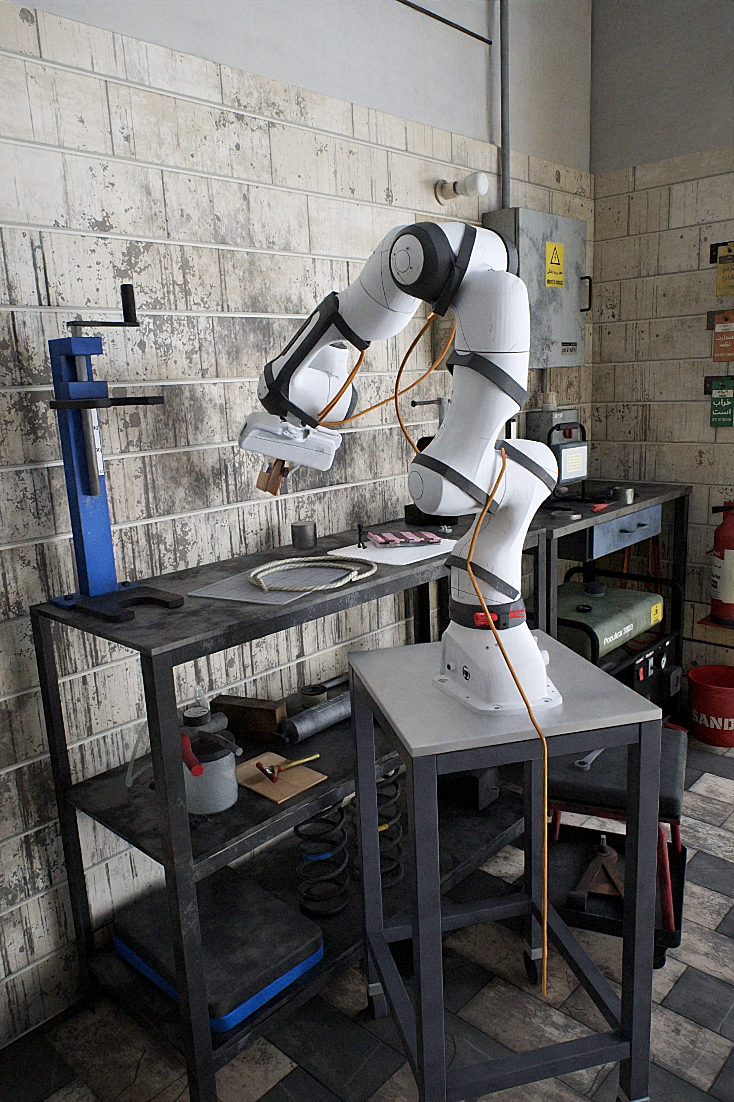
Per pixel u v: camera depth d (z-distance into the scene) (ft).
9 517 4.902
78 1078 5.013
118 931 5.476
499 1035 5.189
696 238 8.734
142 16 5.218
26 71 4.676
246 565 5.789
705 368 8.925
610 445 9.863
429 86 7.258
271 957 5.092
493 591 4.096
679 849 6.387
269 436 5.377
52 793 5.317
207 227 5.677
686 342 9.012
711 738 8.947
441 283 3.763
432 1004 3.912
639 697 4.029
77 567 4.995
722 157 8.408
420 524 6.999
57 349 4.650
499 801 7.251
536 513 7.894
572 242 8.382
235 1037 4.788
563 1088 4.786
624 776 5.575
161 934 5.353
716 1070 4.859
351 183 6.619
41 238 4.849
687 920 6.175
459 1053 5.066
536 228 7.876
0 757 5.034
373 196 6.818
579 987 5.559
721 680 9.364
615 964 5.757
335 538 6.615
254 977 4.929
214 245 5.735
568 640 7.729
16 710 5.074
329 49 6.373
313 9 6.213
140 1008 5.030
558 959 5.831
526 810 5.369
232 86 5.692
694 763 8.584
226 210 5.774
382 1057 5.063
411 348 4.048
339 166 6.503
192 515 5.864
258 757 5.539
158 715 4.116
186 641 4.188
